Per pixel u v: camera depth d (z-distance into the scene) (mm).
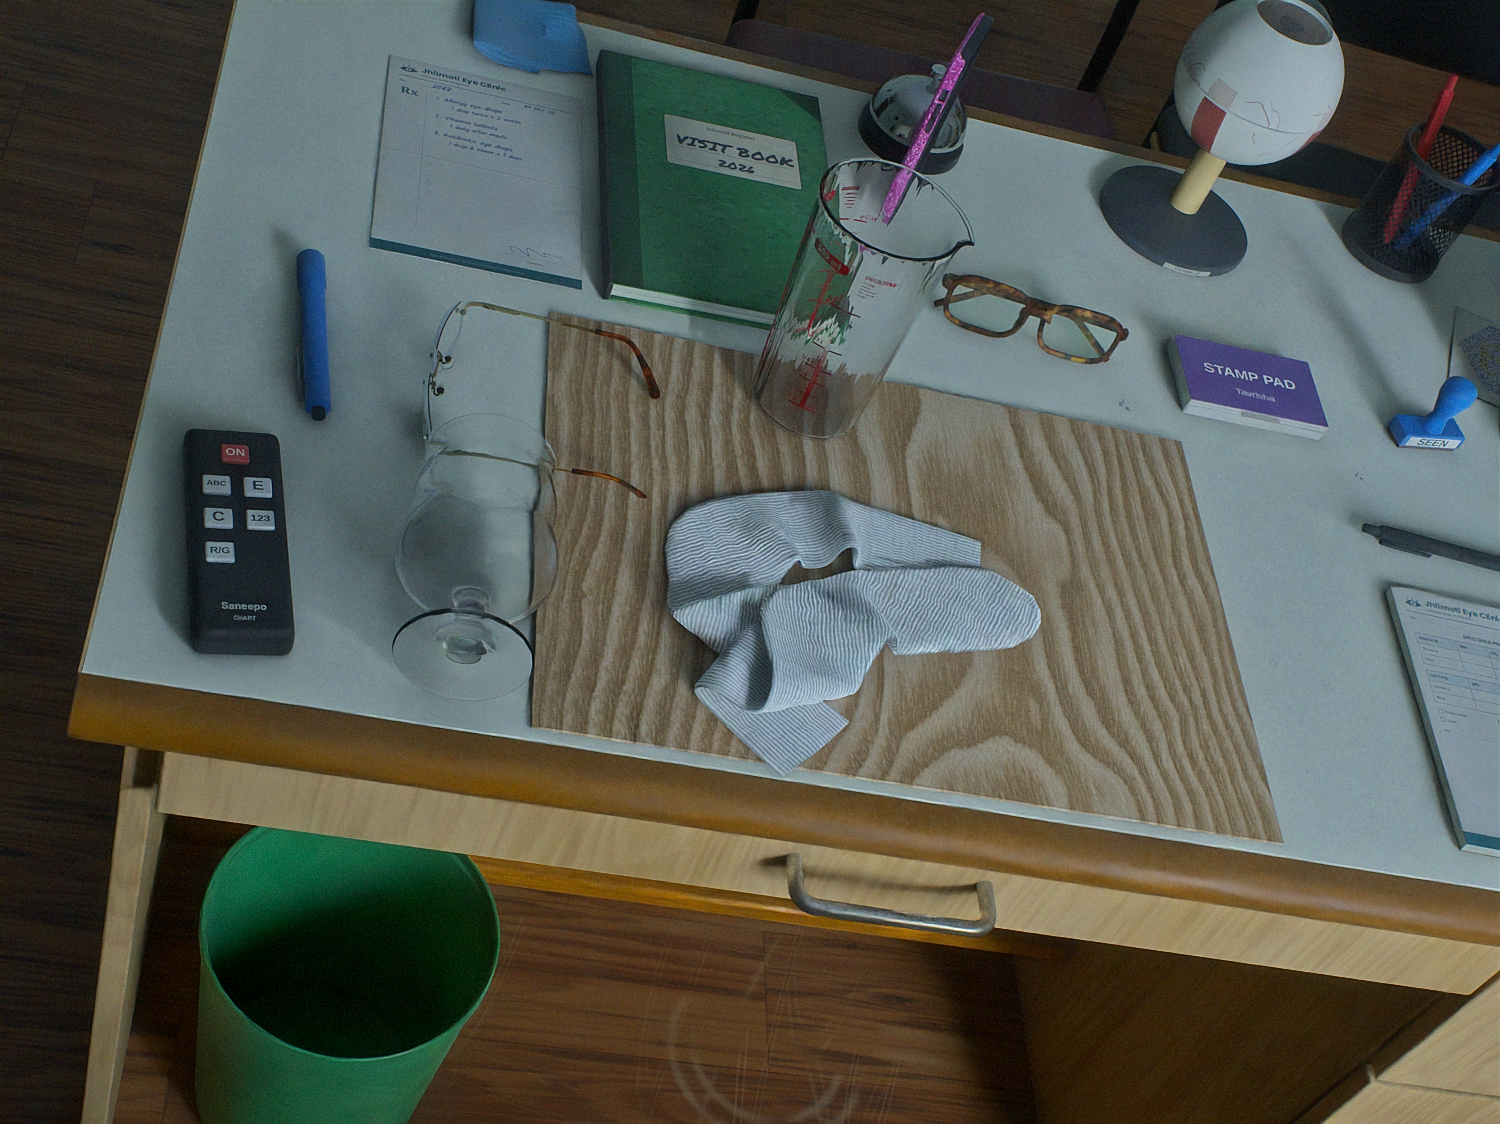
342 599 1058
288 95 1317
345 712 1013
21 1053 1622
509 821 1091
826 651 1126
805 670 1097
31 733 1814
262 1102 1494
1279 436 1401
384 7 1412
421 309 1223
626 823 1096
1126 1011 1728
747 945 1896
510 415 1186
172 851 1779
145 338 2172
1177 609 1248
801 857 1124
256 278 1197
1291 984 1482
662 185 1350
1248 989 1539
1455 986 1263
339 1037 1707
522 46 1422
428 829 1096
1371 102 3351
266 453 1082
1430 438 1430
